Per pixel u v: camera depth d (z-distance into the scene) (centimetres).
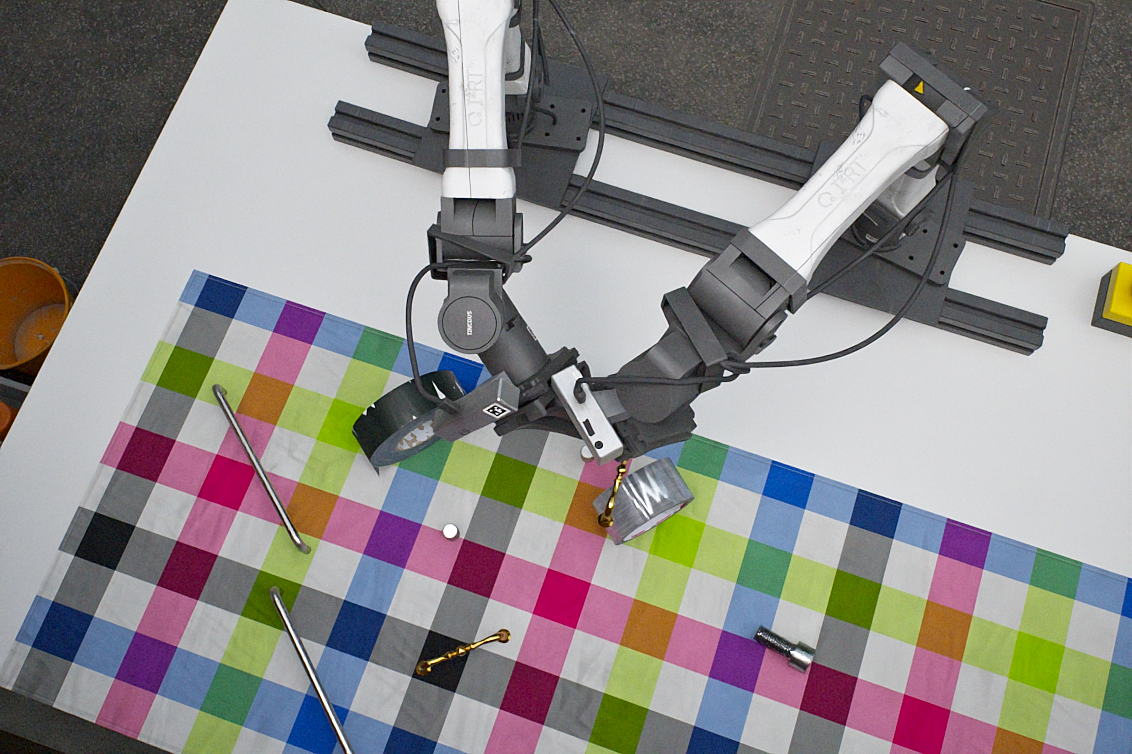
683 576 128.6
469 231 102.8
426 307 138.8
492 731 123.7
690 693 124.7
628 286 139.5
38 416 135.0
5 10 247.1
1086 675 125.0
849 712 124.0
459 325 98.1
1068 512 130.6
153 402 135.3
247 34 150.7
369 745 123.4
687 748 123.0
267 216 142.7
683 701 124.5
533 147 140.2
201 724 124.2
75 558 129.8
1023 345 133.7
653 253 140.8
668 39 243.7
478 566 129.1
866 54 242.2
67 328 138.3
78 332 138.2
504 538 130.0
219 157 145.3
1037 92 239.1
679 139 141.1
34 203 232.8
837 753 122.8
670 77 240.9
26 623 127.6
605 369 136.2
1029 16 244.7
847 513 130.6
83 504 131.7
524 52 122.2
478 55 98.2
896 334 137.3
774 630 126.7
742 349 96.3
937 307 133.4
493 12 97.1
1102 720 123.6
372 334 137.7
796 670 125.4
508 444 133.4
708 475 132.1
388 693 125.0
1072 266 139.8
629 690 124.9
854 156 91.8
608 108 142.5
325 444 133.6
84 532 130.7
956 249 134.5
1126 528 130.0
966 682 124.9
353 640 126.7
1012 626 126.7
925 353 136.5
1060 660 125.5
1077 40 242.5
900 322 137.8
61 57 243.5
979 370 135.8
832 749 122.9
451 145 100.9
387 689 125.1
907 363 136.2
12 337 222.6
